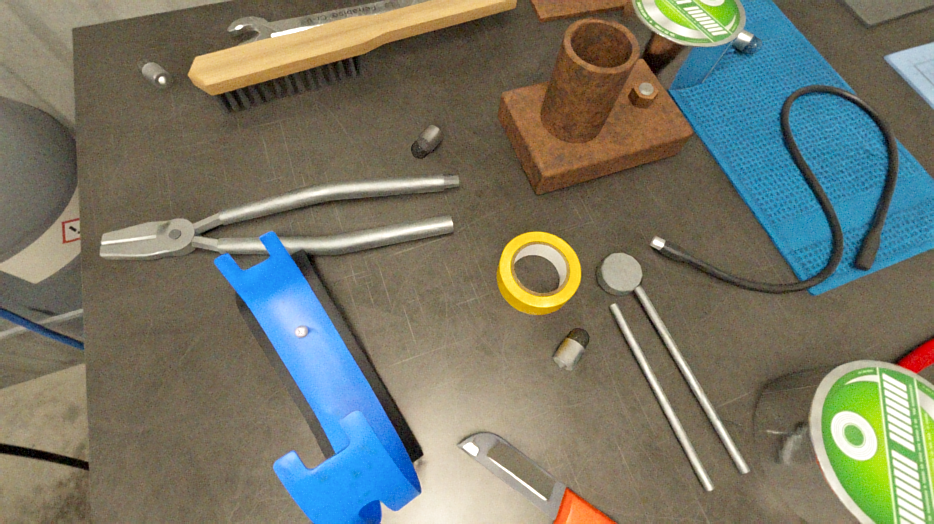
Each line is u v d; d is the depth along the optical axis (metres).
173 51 0.385
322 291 0.264
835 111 0.403
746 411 0.291
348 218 0.330
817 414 0.246
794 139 0.386
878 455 0.239
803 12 0.461
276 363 0.254
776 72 0.418
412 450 0.258
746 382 0.299
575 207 0.347
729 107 0.396
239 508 0.251
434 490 0.261
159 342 0.286
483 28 0.421
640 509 0.264
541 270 0.323
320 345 0.260
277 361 0.254
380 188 0.328
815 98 0.408
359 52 0.362
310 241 0.306
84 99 0.359
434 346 0.296
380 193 0.331
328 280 0.310
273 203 0.317
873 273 0.340
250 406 0.273
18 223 0.375
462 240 0.329
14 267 0.391
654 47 0.370
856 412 0.247
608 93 0.288
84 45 0.382
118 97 0.362
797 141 0.385
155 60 0.380
